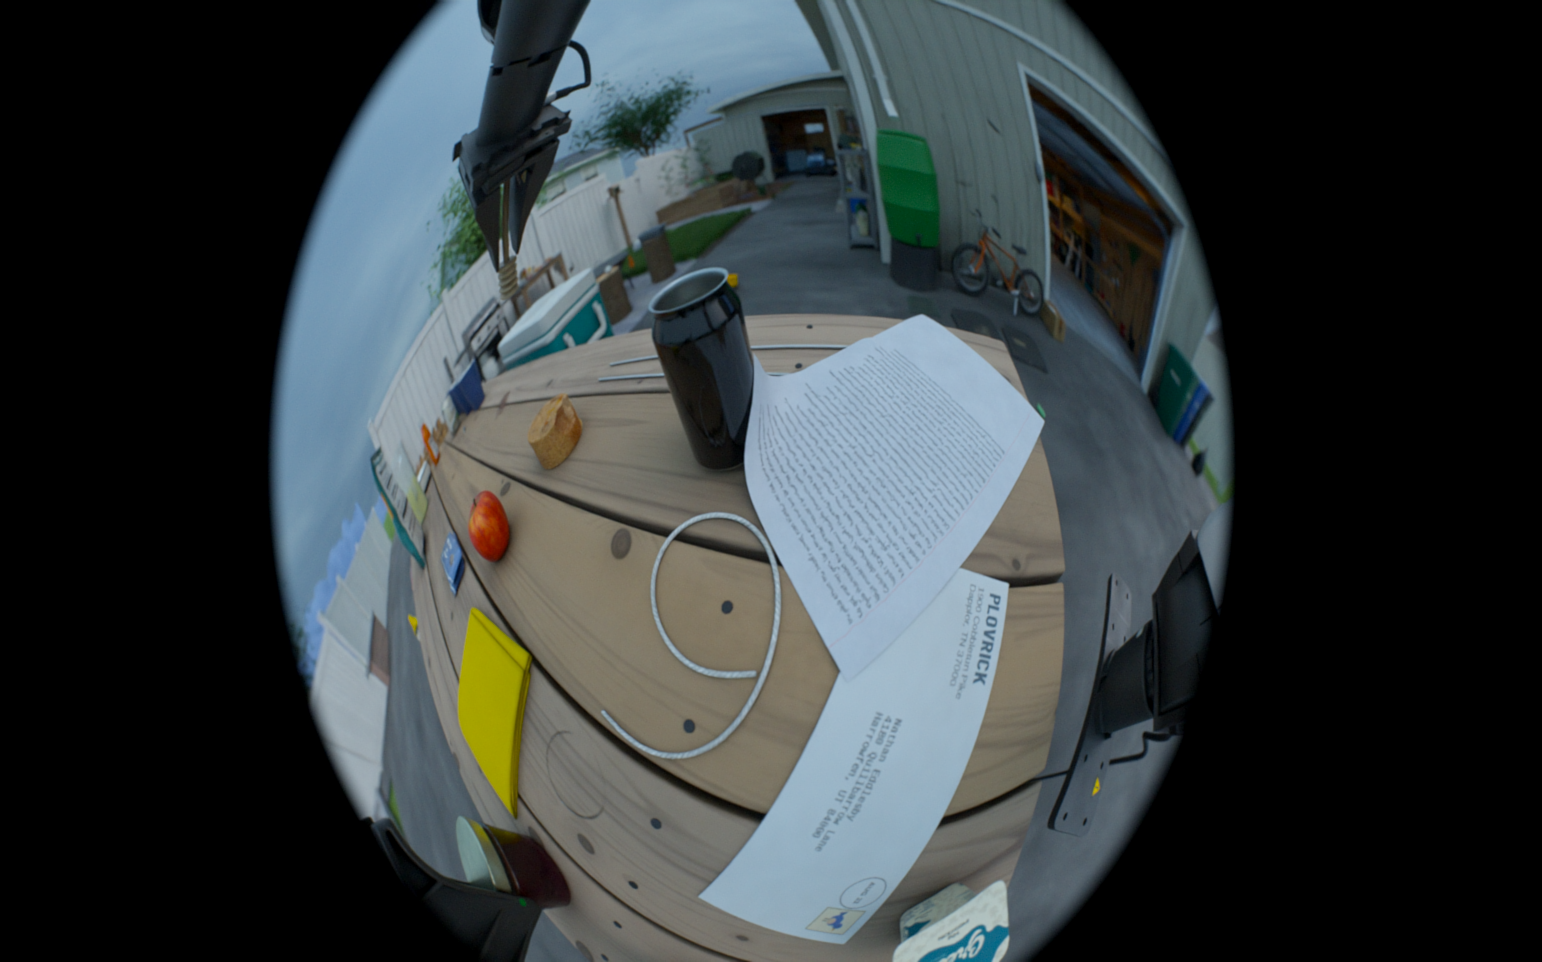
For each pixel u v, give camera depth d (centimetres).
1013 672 10.7
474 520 22.1
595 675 17.7
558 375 49.8
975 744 9.3
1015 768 5.9
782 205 469.9
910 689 13.3
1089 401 90.4
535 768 12.1
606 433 33.6
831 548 20.0
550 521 27.7
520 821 7.0
